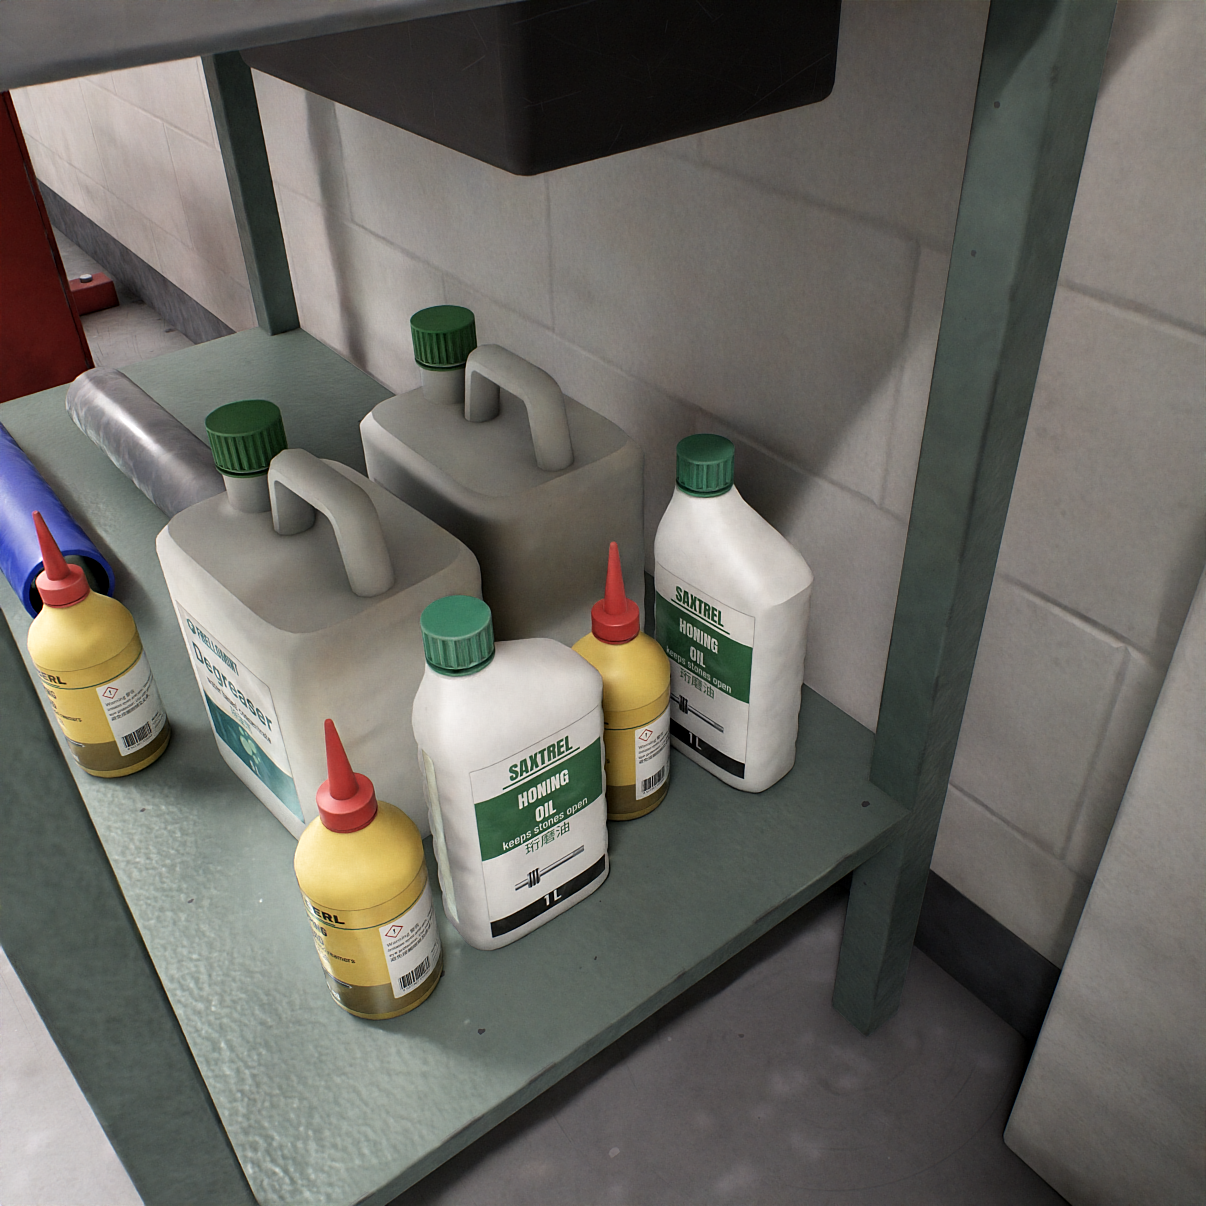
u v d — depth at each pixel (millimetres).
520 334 1147
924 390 763
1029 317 582
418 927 637
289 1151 607
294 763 701
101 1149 889
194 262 1877
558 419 759
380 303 1377
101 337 2086
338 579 680
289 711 668
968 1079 917
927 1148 873
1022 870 869
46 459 1194
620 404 1055
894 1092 910
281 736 693
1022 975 916
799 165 773
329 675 652
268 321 1411
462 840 641
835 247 776
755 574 699
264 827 787
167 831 786
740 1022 962
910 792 775
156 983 427
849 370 811
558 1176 864
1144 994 692
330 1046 655
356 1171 598
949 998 975
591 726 648
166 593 1003
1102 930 699
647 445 1046
